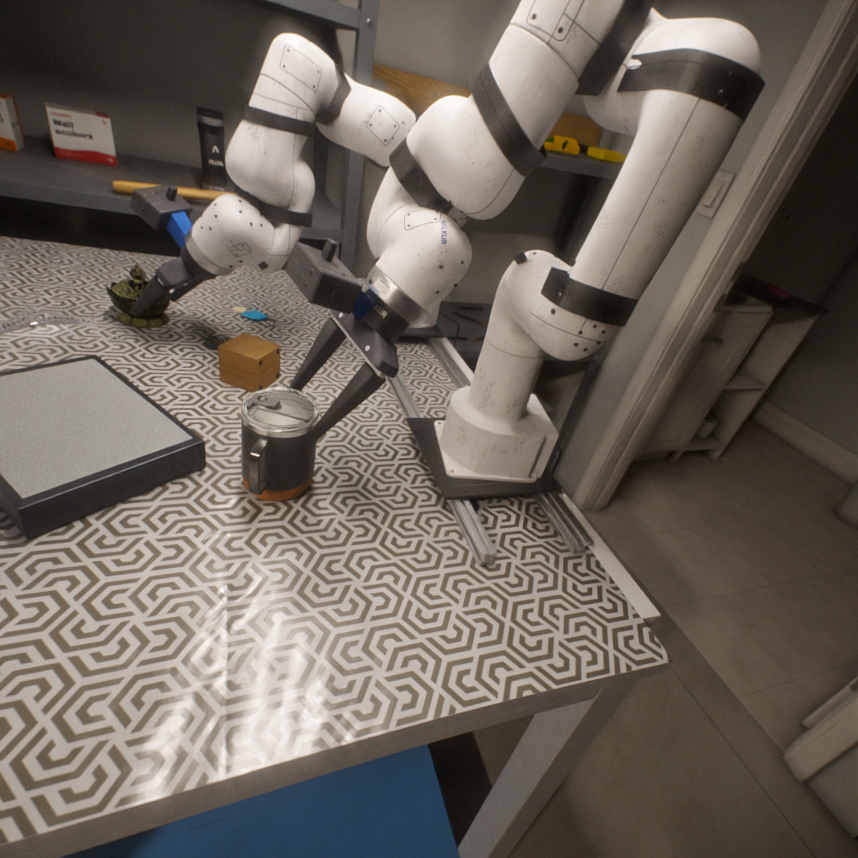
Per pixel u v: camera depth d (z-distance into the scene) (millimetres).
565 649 513
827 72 1303
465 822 1145
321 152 1553
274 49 673
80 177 1169
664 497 2321
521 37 430
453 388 920
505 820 746
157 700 404
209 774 372
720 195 1523
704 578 1936
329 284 460
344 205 1275
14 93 1320
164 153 1479
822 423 2884
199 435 669
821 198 2425
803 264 2647
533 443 647
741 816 1283
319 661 451
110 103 1385
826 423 2867
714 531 2188
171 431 601
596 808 1224
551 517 662
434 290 518
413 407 801
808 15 1321
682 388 2225
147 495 569
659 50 407
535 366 611
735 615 1815
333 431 735
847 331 2768
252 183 710
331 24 1218
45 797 347
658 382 1787
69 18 1277
